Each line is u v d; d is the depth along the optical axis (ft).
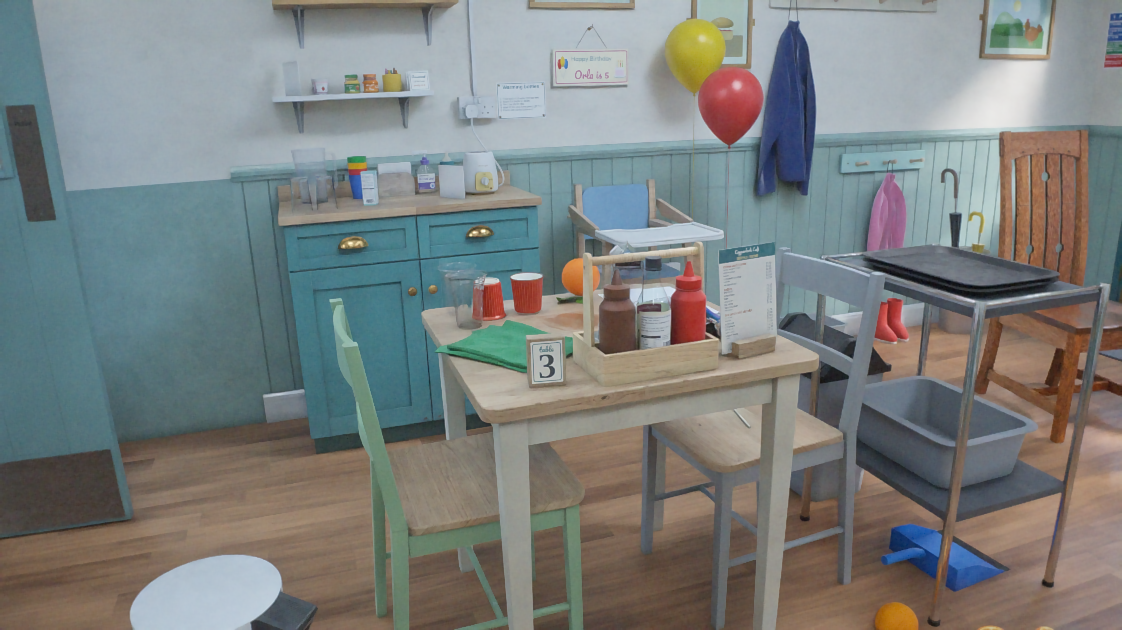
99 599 6.635
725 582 5.985
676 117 11.100
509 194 9.526
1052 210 9.814
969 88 12.658
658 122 11.032
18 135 6.691
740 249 4.982
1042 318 9.098
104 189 8.982
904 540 6.870
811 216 12.300
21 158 6.747
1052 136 9.716
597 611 6.369
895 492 8.047
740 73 9.315
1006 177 9.662
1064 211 9.838
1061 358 10.398
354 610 6.460
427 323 6.053
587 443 9.455
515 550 4.774
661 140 11.120
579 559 5.459
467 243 9.119
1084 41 13.224
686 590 6.599
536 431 4.646
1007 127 13.129
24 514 7.578
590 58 10.399
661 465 7.299
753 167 11.723
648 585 6.687
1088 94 13.577
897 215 12.517
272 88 9.293
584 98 10.588
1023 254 9.853
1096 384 9.638
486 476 5.615
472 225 9.107
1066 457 8.614
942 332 13.164
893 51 11.986
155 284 9.448
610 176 11.016
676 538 7.381
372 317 9.013
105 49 8.600
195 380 9.911
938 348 12.376
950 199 13.144
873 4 11.575
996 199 13.494
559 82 10.351
